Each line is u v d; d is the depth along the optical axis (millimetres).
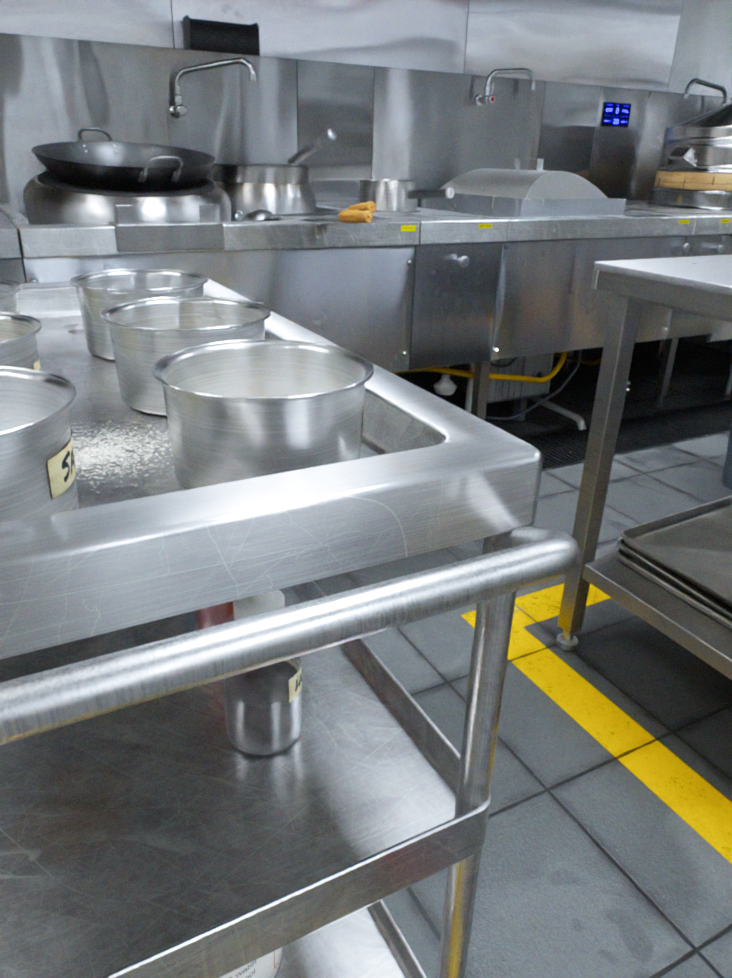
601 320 2422
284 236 1786
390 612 318
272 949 483
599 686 1444
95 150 2081
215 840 542
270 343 505
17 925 479
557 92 2947
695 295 1082
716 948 966
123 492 442
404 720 658
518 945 964
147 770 601
